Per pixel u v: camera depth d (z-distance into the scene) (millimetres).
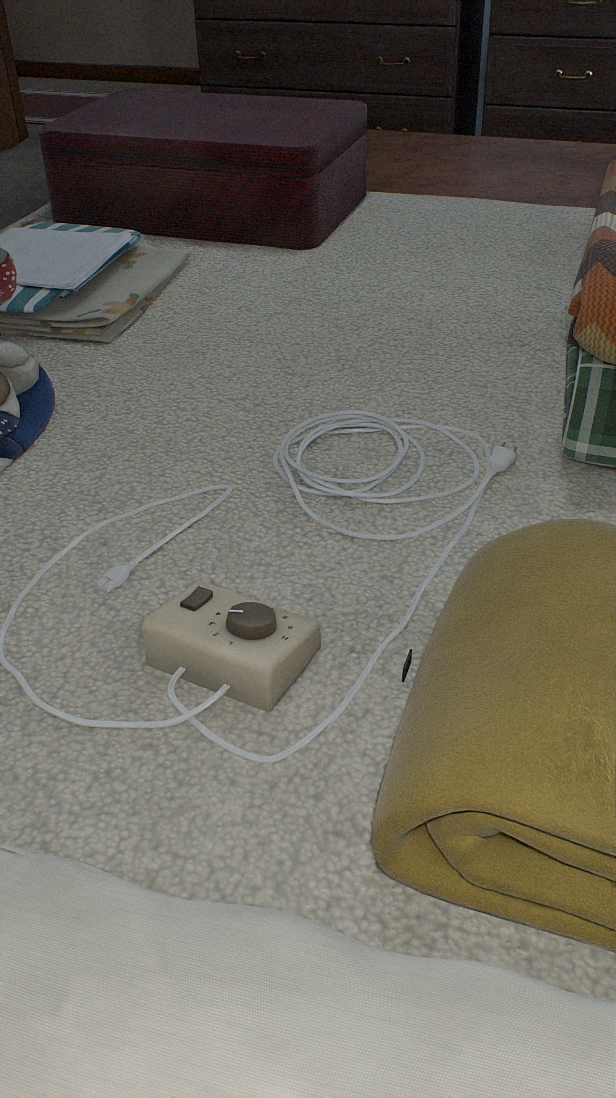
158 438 1028
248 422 1059
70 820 641
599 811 522
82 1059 384
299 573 855
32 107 4811
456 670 643
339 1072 375
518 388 1111
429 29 3057
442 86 3139
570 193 1807
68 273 1285
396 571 849
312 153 1397
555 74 3011
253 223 1476
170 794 657
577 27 2923
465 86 3301
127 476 972
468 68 3296
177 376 1140
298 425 1032
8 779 669
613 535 702
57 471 984
